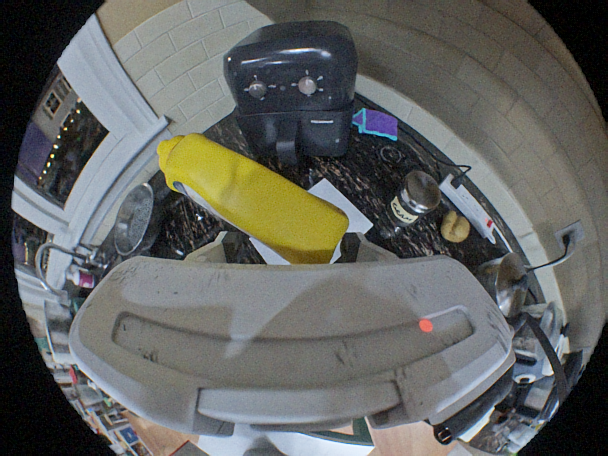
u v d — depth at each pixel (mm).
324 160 474
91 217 322
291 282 70
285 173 464
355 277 75
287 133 331
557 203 180
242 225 110
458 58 226
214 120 551
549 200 206
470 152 391
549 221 223
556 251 212
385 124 494
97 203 307
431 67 306
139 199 407
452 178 409
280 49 200
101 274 372
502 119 240
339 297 64
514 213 346
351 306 61
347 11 305
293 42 197
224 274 69
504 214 384
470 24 124
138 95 259
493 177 364
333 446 195
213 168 98
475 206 379
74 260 279
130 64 172
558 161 138
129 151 340
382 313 58
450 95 326
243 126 353
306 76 241
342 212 120
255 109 309
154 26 134
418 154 477
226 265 75
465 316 54
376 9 250
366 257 116
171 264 68
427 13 176
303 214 104
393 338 50
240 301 58
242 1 230
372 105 558
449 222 355
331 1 292
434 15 169
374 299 64
